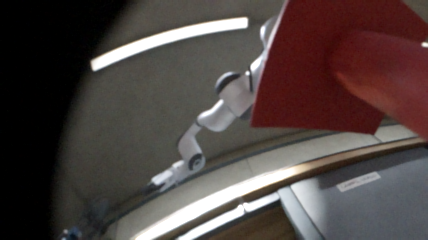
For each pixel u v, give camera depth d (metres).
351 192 0.602
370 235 0.525
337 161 0.639
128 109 0.436
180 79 0.672
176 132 0.900
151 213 0.816
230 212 0.435
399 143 0.830
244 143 1.517
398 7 0.264
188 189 1.070
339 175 0.636
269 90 0.258
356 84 0.263
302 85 0.295
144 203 0.813
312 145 1.813
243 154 1.479
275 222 0.617
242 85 0.492
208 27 0.543
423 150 0.906
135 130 0.569
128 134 0.527
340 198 0.575
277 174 0.528
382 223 0.562
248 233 0.551
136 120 0.538
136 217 0.728
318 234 0.480
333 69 0.280
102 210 0.417
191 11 0.381
